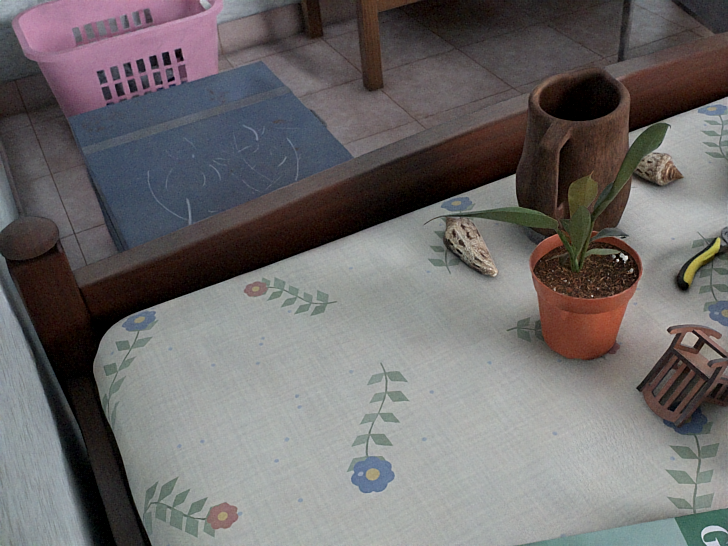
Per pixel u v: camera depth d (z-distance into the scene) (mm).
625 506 751
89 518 944
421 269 1019
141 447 866
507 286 986
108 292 1036
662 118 1299
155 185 1589
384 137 2261
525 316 945
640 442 803
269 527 767
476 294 979
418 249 1048
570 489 768
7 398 671
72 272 1017
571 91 989
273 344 946
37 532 573
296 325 966
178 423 871
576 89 988
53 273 978
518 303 962
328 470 810
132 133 1741
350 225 1145
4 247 951
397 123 2310
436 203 1146
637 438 807
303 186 1105
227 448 841
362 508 775
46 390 1013
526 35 2643
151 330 981
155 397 903
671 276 974
